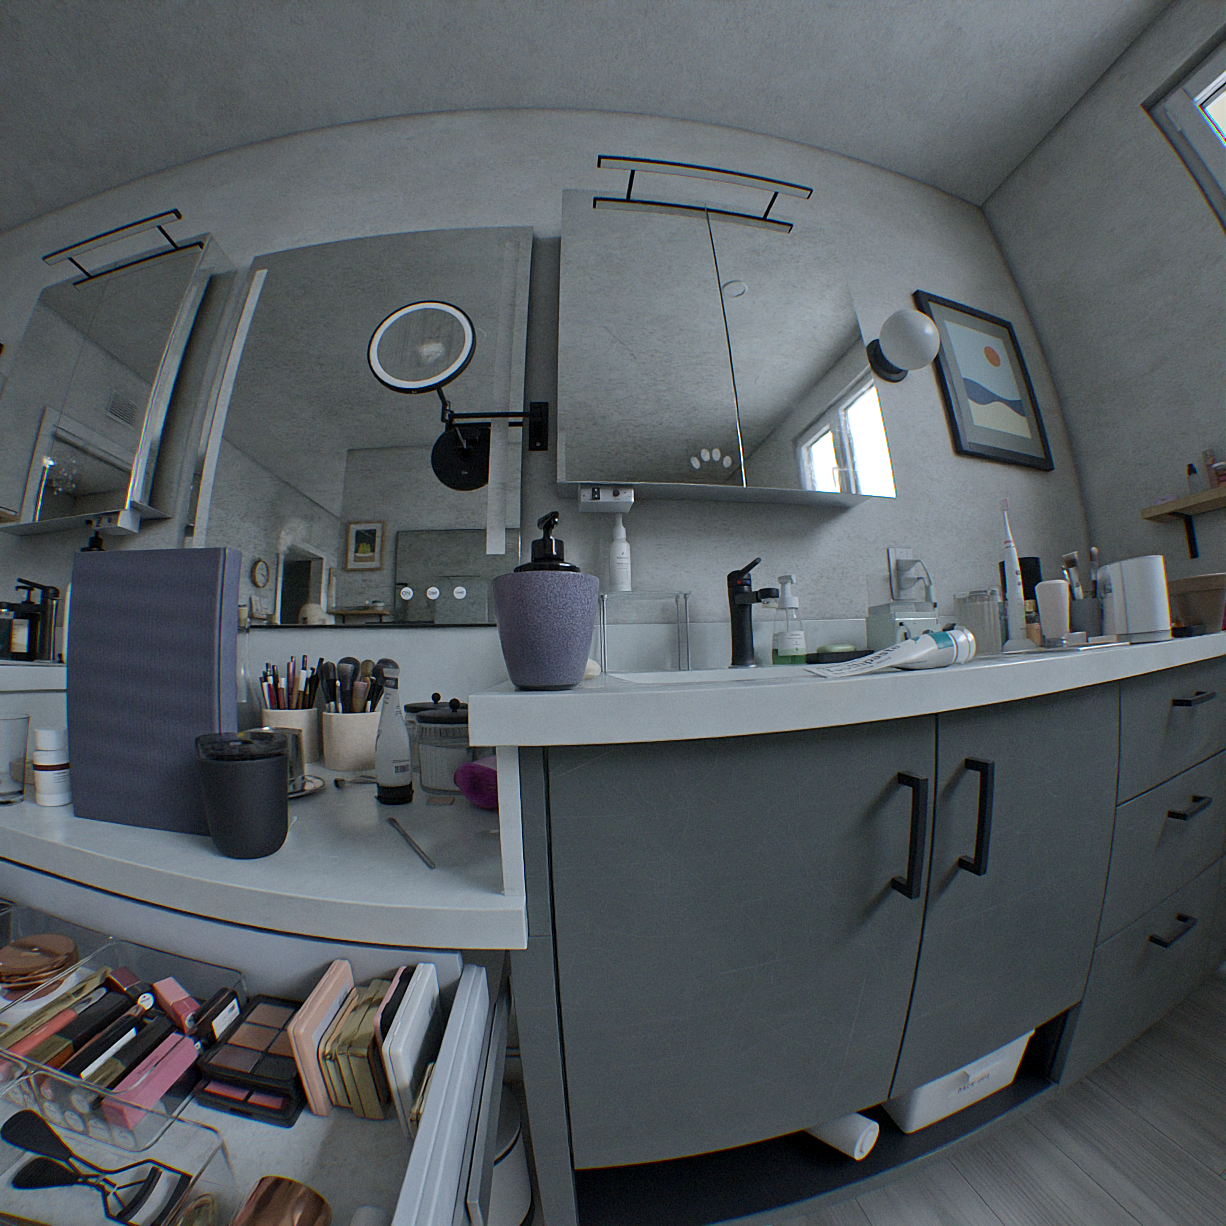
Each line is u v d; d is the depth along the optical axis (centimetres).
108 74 57.8
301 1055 19.4
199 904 27.3
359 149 99.7
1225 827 42.5
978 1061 36.8
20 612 66.4
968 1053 33.9
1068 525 108.8
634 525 94.0
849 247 110.9
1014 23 58.5
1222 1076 33.5
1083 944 36.9
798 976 33.6
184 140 86.7
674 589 93.4
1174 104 49.4
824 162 116.2
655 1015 32.1
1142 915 38.8
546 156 104.4
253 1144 15.3
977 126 93.0
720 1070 31.8
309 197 96.2
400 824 47.1
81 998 18.7
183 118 79.6
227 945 27.4
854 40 76.9
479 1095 20.9
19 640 65.8
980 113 88.1
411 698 84.8
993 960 35.5
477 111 105.1
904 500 101.8
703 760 35.0
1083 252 90.7
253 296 88.3
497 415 88.2
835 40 78.2
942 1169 41.7
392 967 29.0
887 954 34.5
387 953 29.1
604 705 32.7
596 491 79.9
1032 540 106.0
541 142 105.1
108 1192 9.0
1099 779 39.3
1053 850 37.6
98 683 34.5
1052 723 39.0
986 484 105.8
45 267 84.8
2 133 56.7
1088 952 36.9
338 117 98.1
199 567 38.8
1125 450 93.6
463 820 49.8
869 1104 32.3
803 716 34.1
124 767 34.4
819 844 35.1
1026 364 114.8
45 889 25.0
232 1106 16.9
